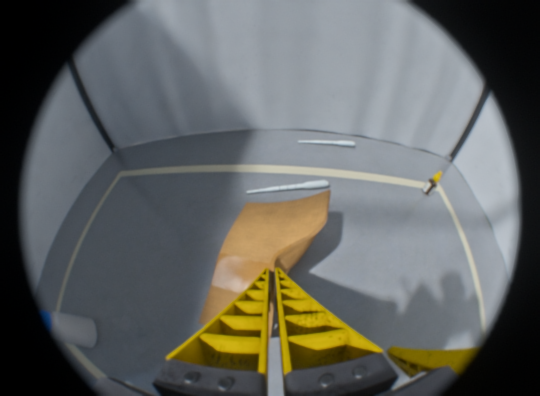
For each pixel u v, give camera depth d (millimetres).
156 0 127
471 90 176
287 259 170
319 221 186
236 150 398
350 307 186
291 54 281
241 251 218
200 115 427
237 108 414
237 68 318
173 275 220
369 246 236
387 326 161
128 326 163
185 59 284
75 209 319
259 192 310
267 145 404
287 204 253
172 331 170
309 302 86
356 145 404
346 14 176
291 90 358
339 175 332
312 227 189
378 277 205
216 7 183
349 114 386
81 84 235
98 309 168
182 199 310
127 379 108
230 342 53
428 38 142
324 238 250
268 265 200
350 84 318
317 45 257
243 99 390
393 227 252
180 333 170
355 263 222
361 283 204
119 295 191
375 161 363
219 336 55
